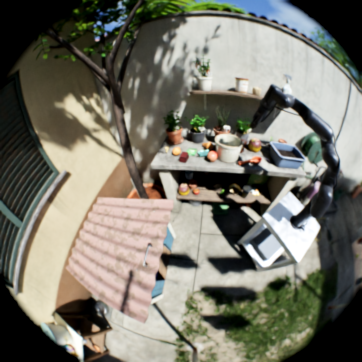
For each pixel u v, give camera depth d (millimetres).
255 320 541
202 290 906
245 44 494
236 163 887
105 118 1179
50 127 532
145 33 504
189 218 1518
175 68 778
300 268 790
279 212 715
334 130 660
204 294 878
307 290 534
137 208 865
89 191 1077
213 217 1495
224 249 1200
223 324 598
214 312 719
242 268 1014
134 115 1164
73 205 859
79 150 904
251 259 1063
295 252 492
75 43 311
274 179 1141
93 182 1134
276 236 629
